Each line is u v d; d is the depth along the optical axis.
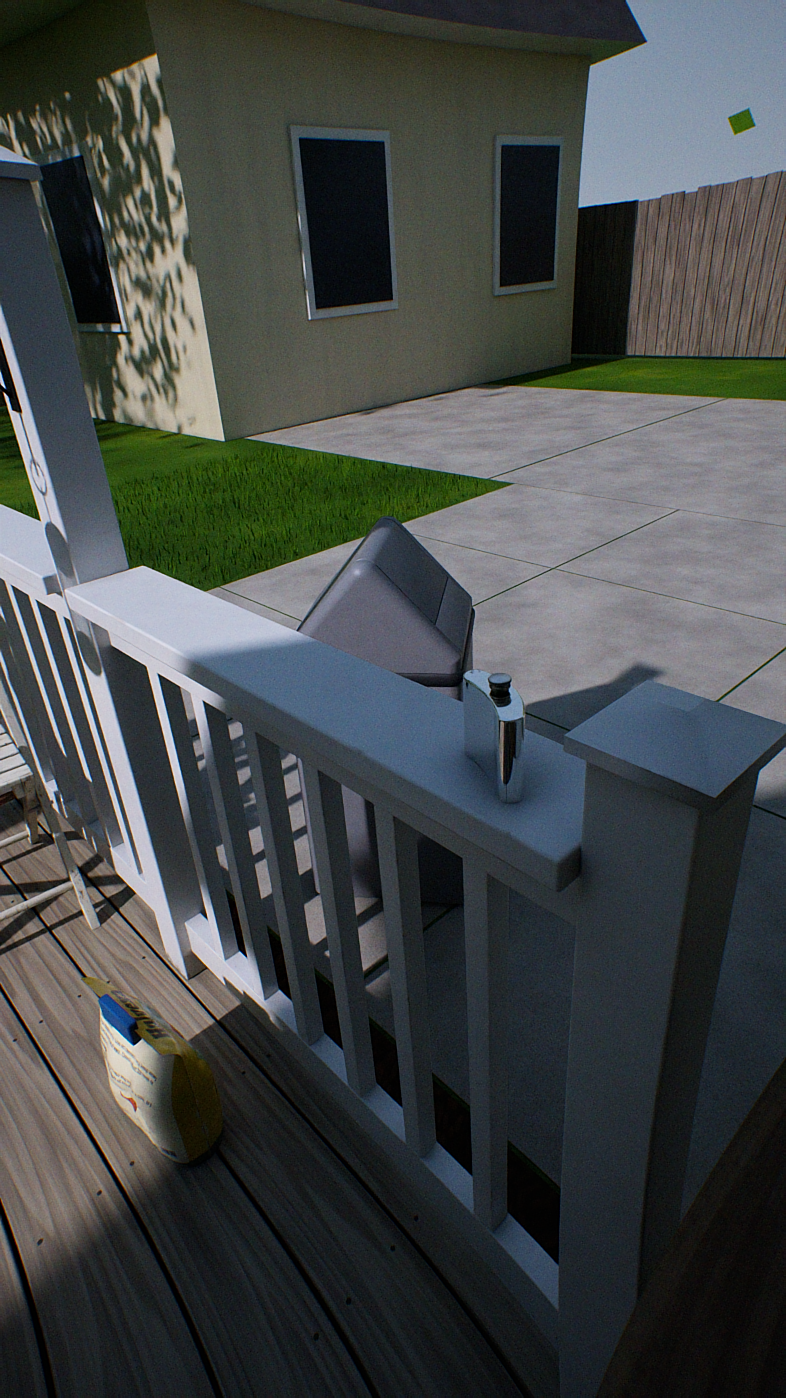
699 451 5.539
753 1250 0.440
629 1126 0.702
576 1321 0.917
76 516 1.206
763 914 1.736
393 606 1.462
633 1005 0.636
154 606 1.134
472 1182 1.129
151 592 1.186
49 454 1.151
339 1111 1.399
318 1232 1.231
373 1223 1.236
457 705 0.819
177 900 1.590
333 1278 1.180
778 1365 0.408
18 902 1.938
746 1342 0.413
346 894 1.060
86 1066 1.517
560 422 6.851
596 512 4.455
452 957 1.687
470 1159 1.311
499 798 0.669
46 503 1.207
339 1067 1.303
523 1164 1.298
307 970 1.272
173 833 1.528
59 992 1.681
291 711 0.833
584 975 0.668
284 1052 1.512
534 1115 1.369
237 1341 1.135
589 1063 0.711
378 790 0.853
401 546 1.635
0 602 1.762
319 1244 1.217
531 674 2.797
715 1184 0.465
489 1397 1.074
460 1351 1.106
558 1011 1.550
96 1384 1.128
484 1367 1.094
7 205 1.029
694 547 3.829
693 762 0.507
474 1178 1.050
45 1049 1.558
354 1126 1.373
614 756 0.535
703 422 6.393
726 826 0.556
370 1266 1.188
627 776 0.533
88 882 1.984
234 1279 1.191
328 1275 1.183
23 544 1.459
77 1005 1.647
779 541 3.815
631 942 0.609
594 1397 0.947
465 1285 1.162
